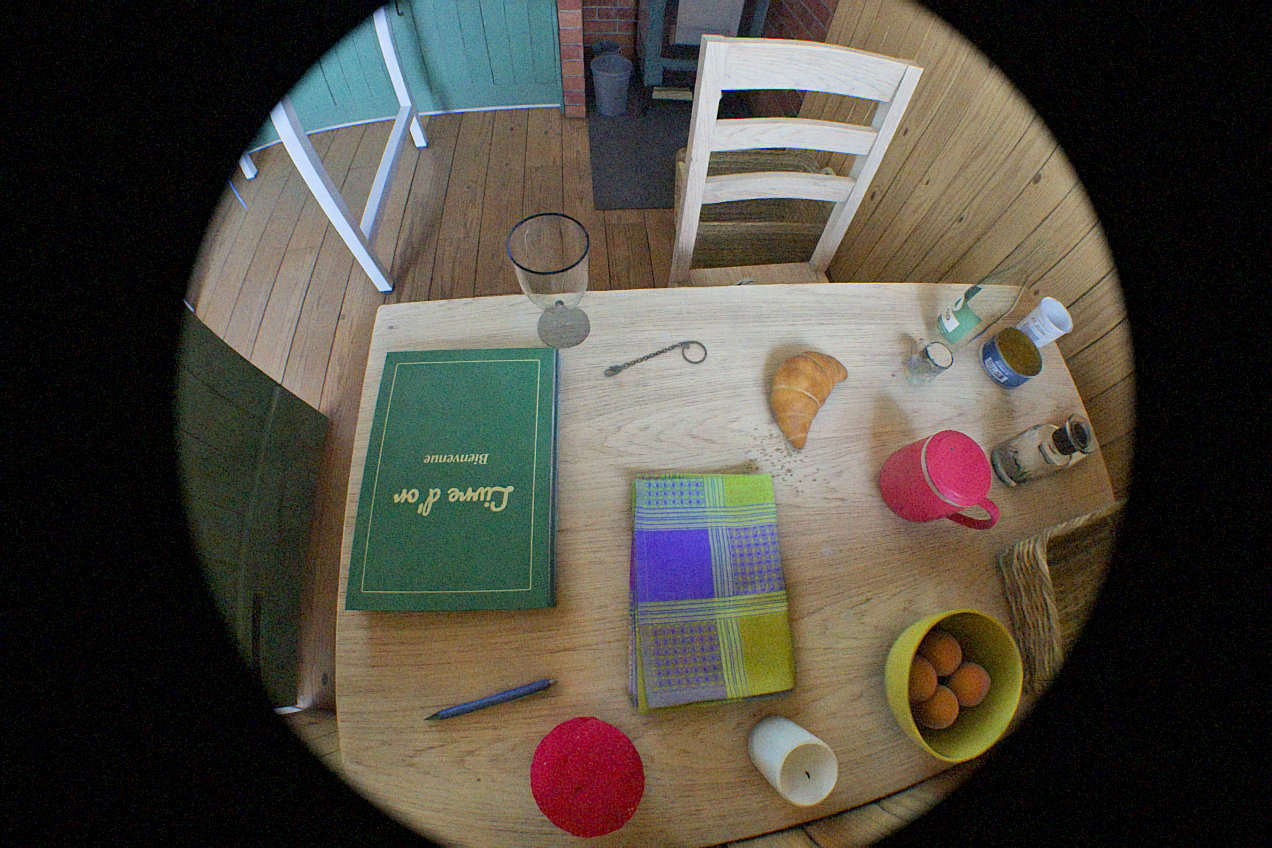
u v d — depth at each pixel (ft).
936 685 1.271
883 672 1.401
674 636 1.367
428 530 1.397
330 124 5.929
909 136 3.452
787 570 1.525
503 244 5.194
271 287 4.686
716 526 1.530
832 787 1.012
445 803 1.125
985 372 1.973
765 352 1.897
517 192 5.587
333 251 4.969
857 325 2.008
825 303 2.044
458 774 1.170
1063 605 1.510
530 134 6.132
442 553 1.372
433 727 1.220
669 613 1.400
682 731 1.287
